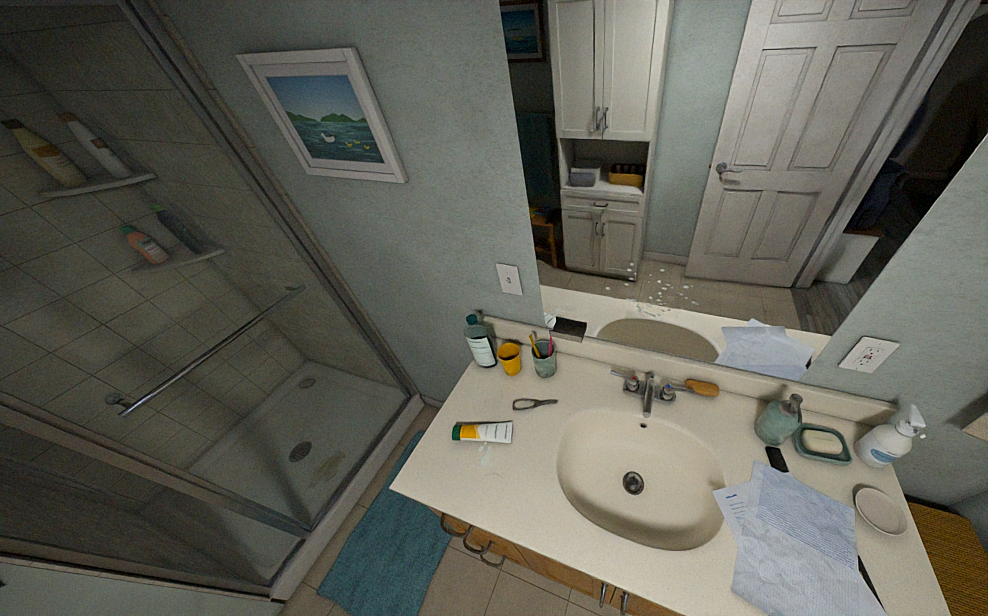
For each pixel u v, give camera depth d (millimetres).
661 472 945
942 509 1043
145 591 909
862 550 684
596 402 977
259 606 1221
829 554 674
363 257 1174
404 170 845
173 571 980
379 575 1368
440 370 1606
